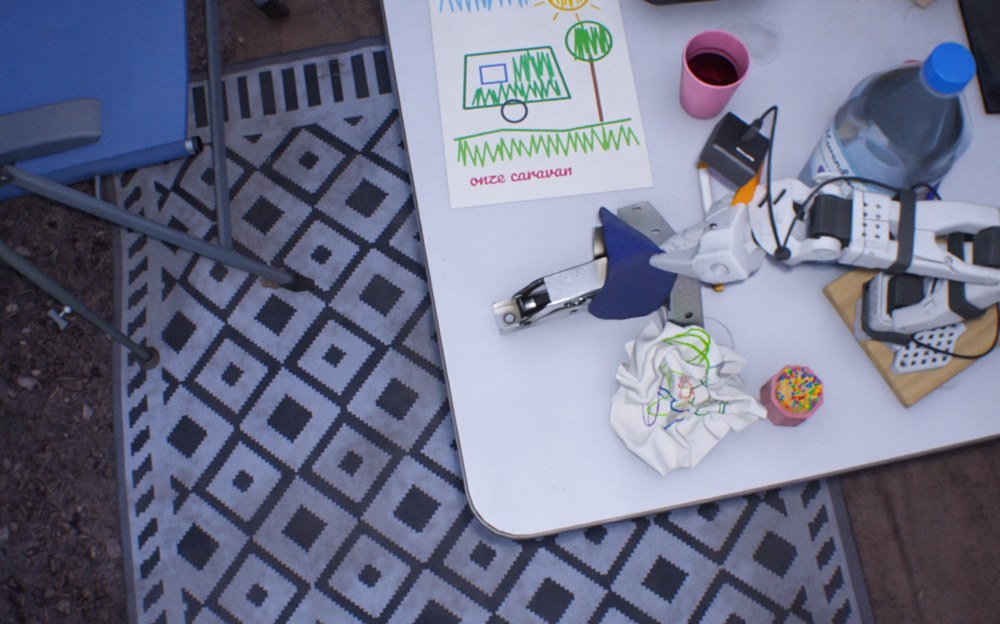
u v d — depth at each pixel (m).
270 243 1.721
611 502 0.919
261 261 1.707
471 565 1.561
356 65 1.831
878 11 1.082
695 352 0.901
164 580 1.551
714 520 1.580
